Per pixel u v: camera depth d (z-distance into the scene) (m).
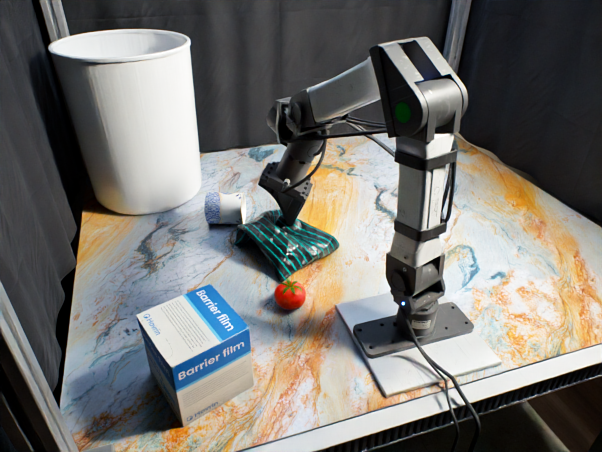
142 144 0.991
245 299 0.860
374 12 1.351
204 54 1.255
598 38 1.021
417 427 0.675
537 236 1.045
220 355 0.619
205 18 1.207
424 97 0.567
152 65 0.919
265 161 1.357
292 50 1.327
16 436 0.476
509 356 0.754
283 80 1.367
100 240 1.013
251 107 1.375
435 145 0.605
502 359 0.748
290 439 0.632
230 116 1.381
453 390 0.701
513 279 0.918
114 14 1.140
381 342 0.751
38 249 0.762
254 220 0.973
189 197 1.137
